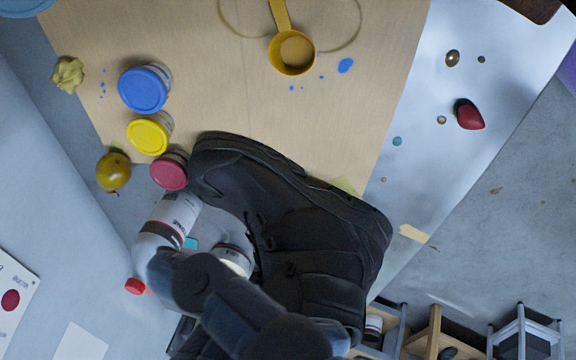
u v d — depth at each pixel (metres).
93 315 0.686
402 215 0.279
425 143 0.178
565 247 0.562
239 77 0.199
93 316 0.688
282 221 0.285
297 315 0.061
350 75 0.154
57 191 0.422
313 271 0.272
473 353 1.402
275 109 0.224
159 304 1.045
